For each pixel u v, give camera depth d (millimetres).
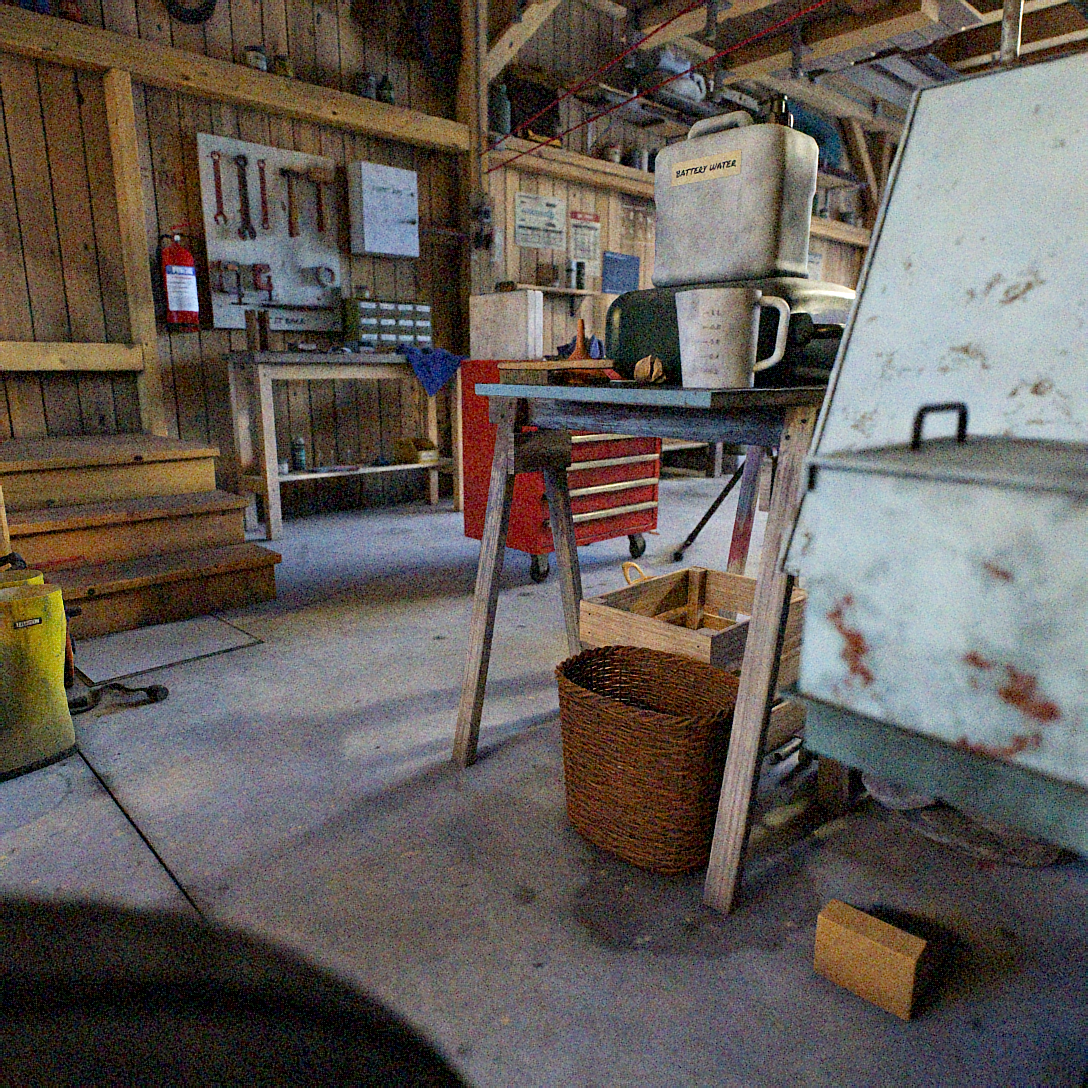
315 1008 284
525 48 5010
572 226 5535
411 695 2075
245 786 1627
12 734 1639
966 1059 995
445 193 4783
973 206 964
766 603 1225
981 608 531
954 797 584
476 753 1769
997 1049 1009
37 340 3472
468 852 1411
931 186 1008
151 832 1467
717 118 1489
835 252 8101
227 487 4162
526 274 5324
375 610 2786
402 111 4348
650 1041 1019
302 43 4047
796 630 1756
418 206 4671
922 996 1089
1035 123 939
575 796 1444
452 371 4381
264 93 3829
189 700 2039
